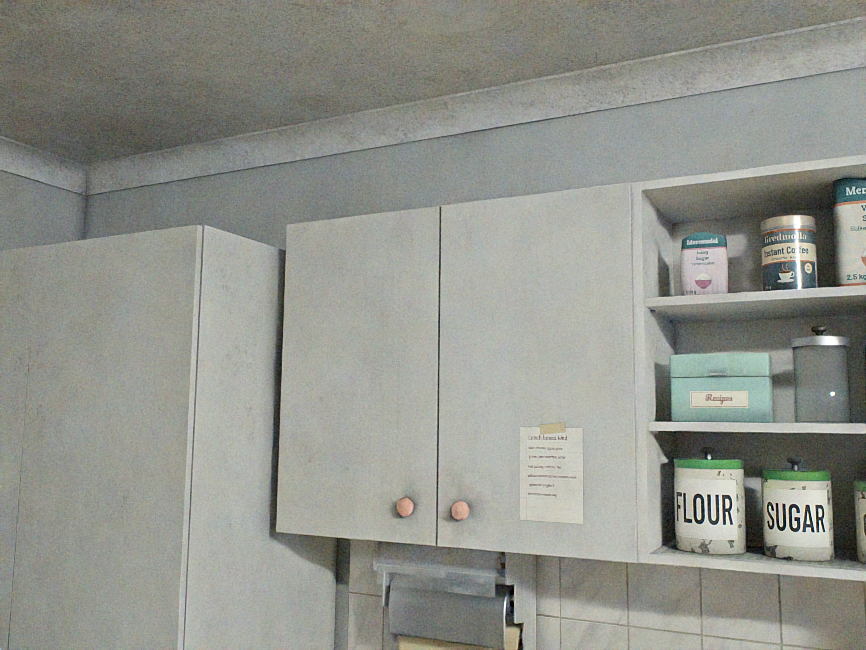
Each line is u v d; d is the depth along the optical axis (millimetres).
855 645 1580
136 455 1727
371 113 2162
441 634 1825
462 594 1819
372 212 2202
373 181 2213
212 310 1748
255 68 1911
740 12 1627
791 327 1679
